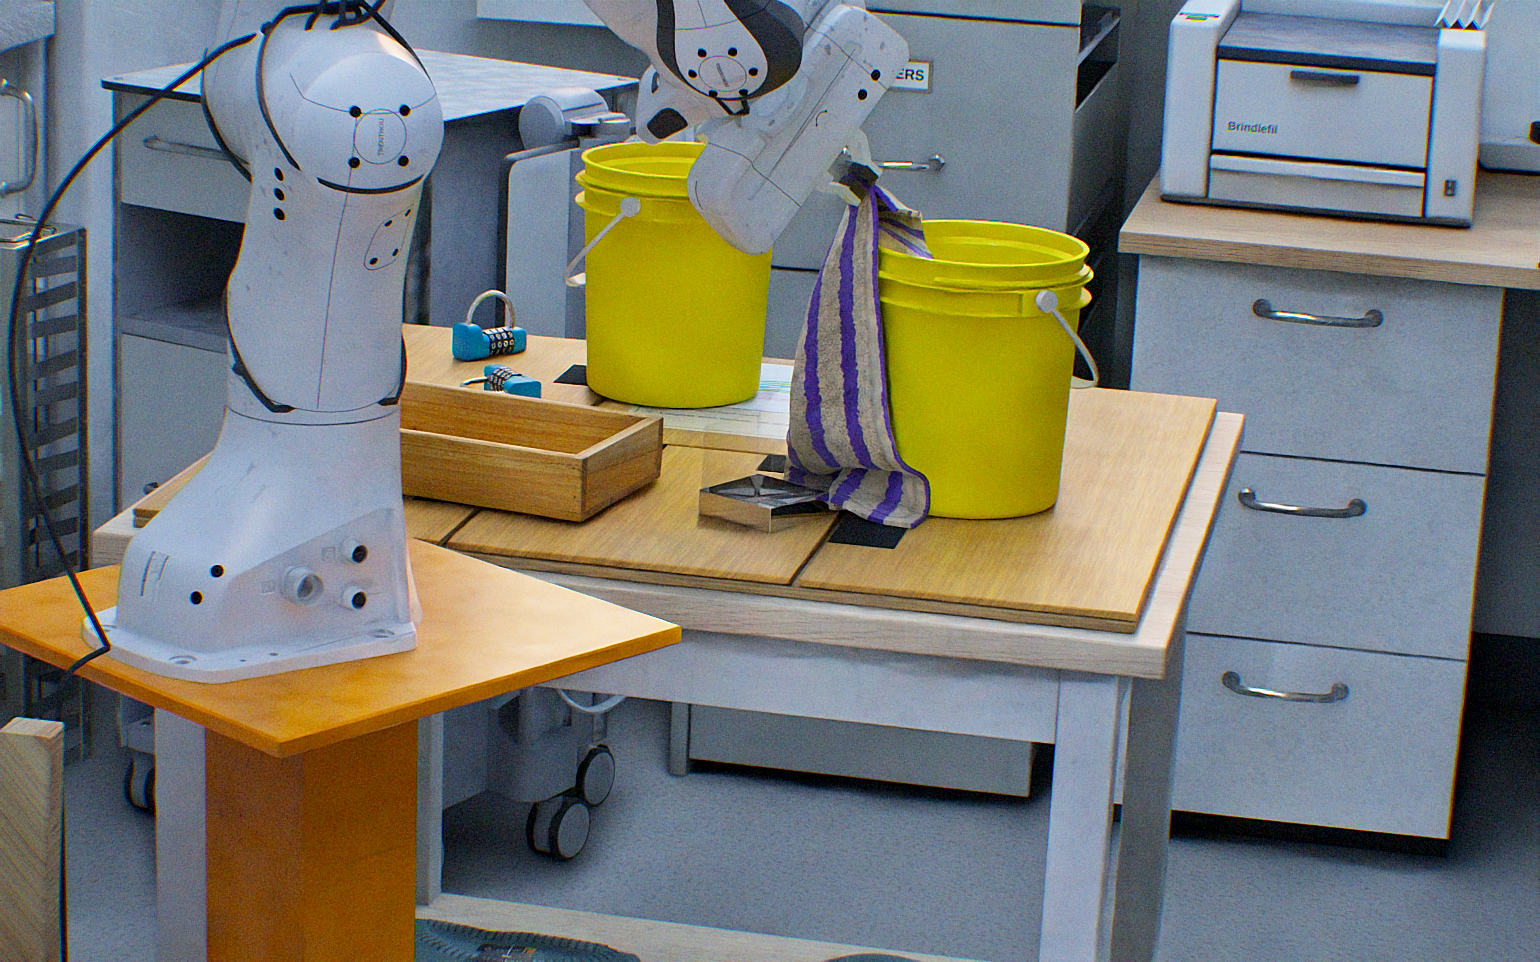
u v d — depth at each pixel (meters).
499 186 3.610
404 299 4.043
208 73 2.182
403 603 2.193
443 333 3.174
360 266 2.117
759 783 4.276
